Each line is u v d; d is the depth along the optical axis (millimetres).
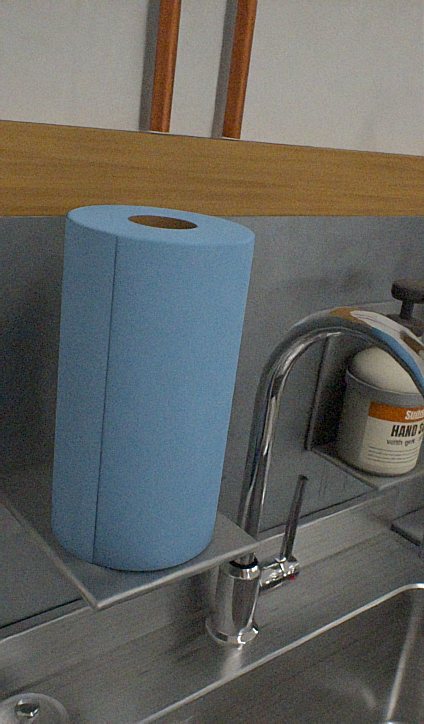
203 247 387
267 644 706
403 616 836
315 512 836
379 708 866
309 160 638
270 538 773
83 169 506
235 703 677
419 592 832
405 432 715
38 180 488
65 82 497
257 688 693
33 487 530
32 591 609
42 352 534
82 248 397
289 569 725
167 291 390
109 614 656
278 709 727
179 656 677
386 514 911
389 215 735
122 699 621
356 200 696
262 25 582
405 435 717
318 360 742
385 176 710
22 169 478
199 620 726
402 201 740
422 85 728
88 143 501
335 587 804
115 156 518
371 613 790
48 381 547
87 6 488
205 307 402
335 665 773
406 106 724
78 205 513
